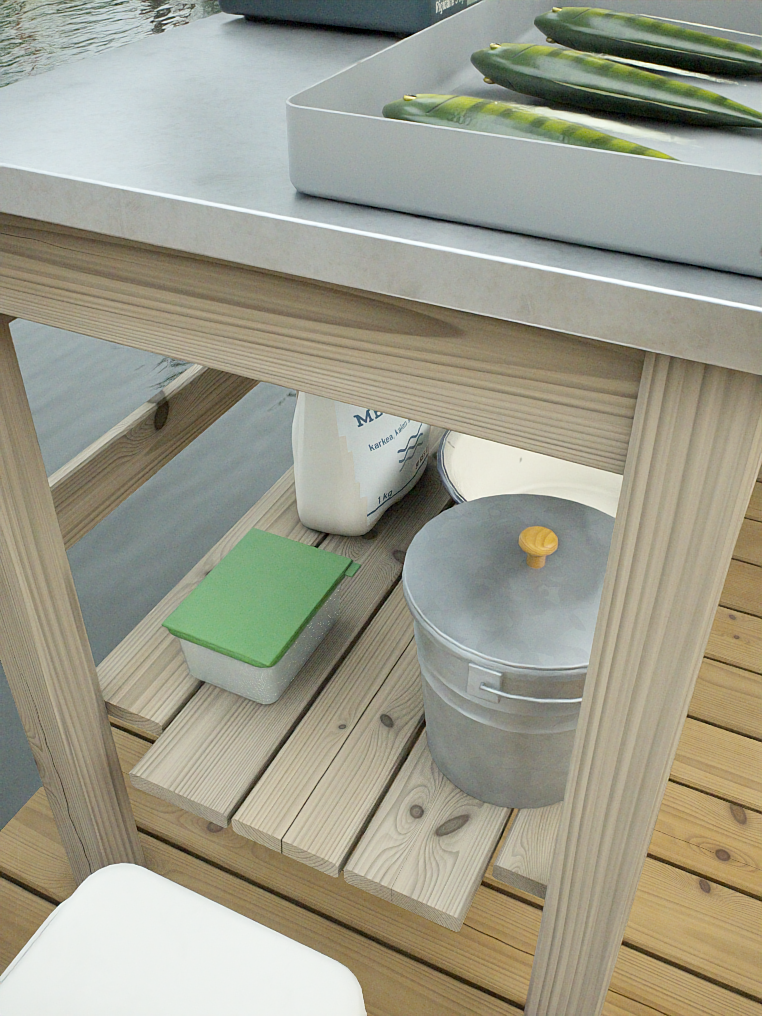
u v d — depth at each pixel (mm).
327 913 1135
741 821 1228
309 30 796
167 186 512
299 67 703
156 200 507
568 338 481
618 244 439
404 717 977
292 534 1203
